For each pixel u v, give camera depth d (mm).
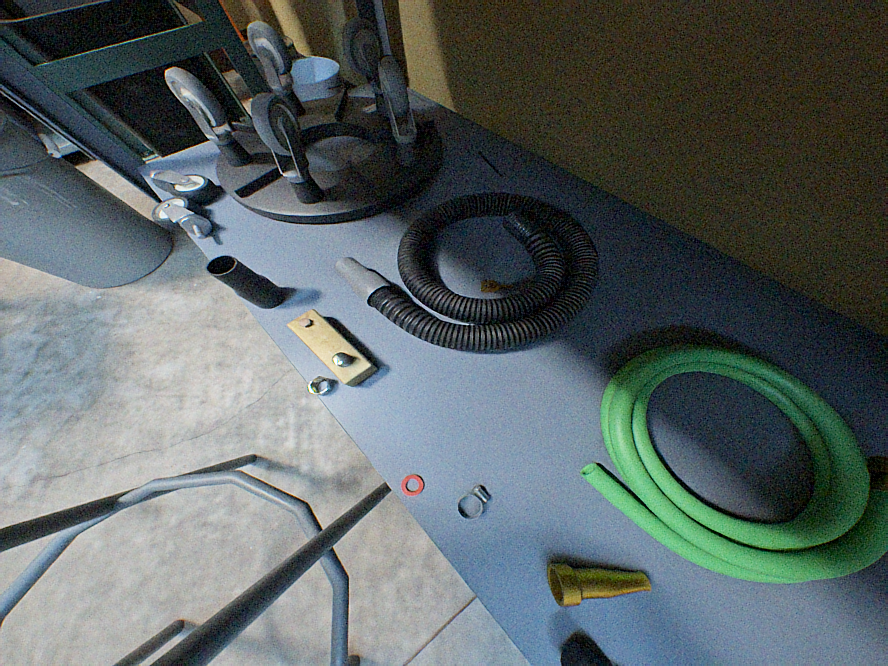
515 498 297
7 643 401
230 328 617
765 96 321
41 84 427
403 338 381
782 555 244
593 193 497
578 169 543
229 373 572
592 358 363
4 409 550
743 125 348
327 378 347
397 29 617
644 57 369
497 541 281
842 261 370
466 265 433
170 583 427
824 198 343
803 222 371
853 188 321
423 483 305
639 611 256
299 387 556
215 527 457
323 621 404
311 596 416
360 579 424
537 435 324
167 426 529
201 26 528
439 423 332
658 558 272
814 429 303
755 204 392
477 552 278
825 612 253
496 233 461
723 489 296
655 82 378
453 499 298
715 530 257
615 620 254
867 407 329
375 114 573
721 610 255
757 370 312
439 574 424
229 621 158
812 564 237
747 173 376
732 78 329
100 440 520
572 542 279
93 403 551
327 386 342
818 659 240
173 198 471
